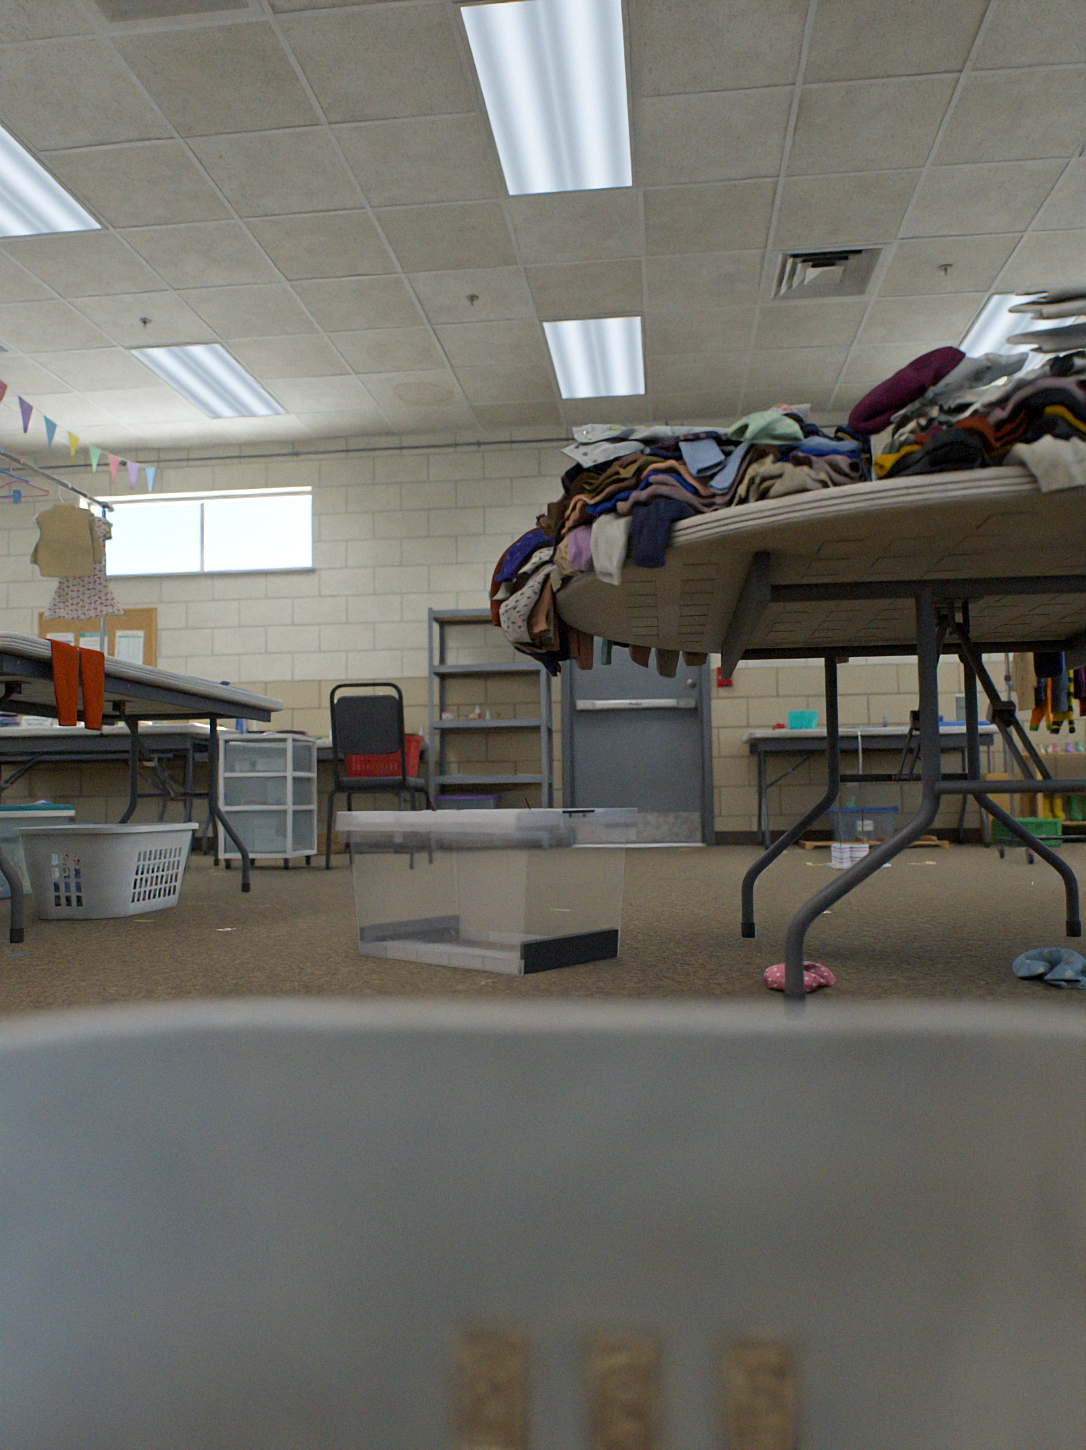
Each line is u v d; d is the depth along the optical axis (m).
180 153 4.389
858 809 6.966
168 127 4.211
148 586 7.985
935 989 1.817
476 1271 0.280
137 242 5.083
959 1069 0.277
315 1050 0.296
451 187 4.672
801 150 4.435
